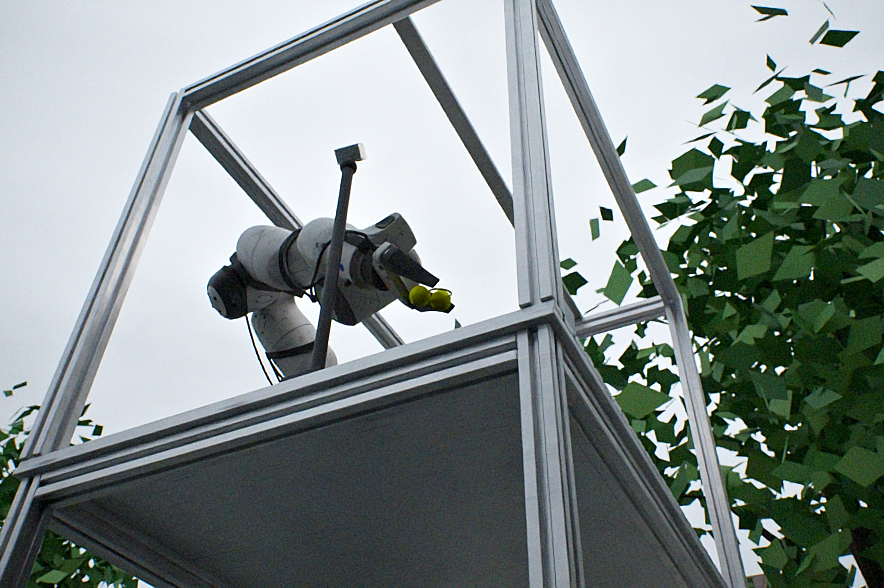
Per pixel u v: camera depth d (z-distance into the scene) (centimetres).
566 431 81.2
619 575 133.5
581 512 118.5
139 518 121.7
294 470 111.2
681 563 121.2
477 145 180.3
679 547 117.5
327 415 94.7
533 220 98.5
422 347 92.4
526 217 98.5
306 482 113.5
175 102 167.9
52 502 111.0
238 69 164.0
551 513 73.6
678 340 204.2
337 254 117.0
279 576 135.9
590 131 172.3
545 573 70.9
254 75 164.9
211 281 164.6
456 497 116.0
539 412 82.0
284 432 97.4
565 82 163.7
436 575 134.9
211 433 102.1
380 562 131.6
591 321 221.0
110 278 135.1
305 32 160.4
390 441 105.6
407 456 108.3
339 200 124.6
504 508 118.1
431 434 104.3
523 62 119.1
